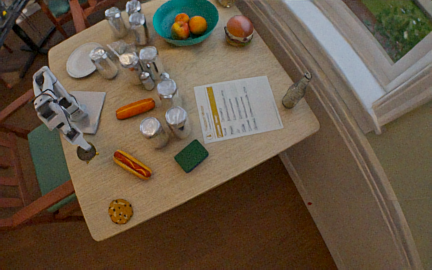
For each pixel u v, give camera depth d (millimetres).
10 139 842
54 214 917
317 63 748
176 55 807
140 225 1305
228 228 1336
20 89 1518
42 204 675
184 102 754
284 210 1385
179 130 628
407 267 630
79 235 1248
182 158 667
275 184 1430
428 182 474
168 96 625
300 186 1378
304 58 765
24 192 797
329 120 833
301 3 692
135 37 769
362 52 635
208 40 835
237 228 1339
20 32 1313
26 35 1392
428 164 460
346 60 630
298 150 1209
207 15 829
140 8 732
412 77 419
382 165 646
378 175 649
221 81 785
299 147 1182
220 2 868
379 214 737
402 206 605
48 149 945
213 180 686
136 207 647
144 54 655
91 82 758
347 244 1074
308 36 699
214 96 765
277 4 754
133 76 700
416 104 422
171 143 711
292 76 938
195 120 738
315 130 754
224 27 787
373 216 778
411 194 552
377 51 605
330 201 1091
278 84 796
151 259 1249
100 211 634
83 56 784
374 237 812
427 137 440
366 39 623
